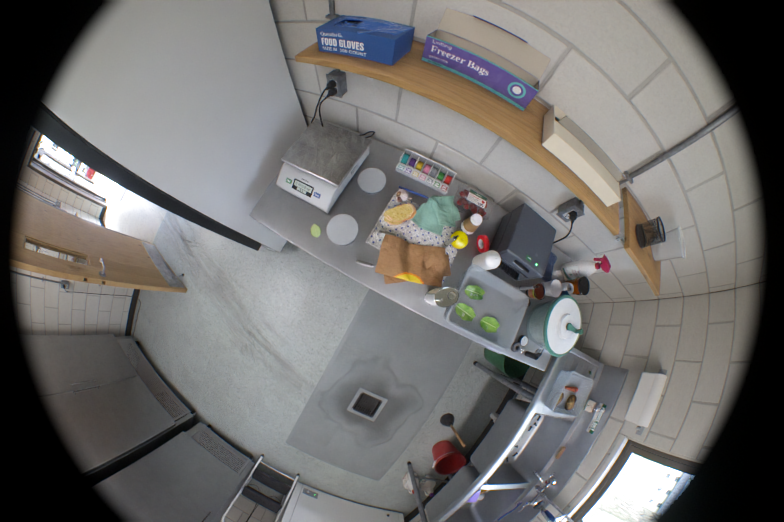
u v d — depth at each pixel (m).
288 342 1.545
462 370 1.603
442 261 0.816
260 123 0.725
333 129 0.801
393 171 0.900
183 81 0.294
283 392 1.450
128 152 0.245
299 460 1.299
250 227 1.056
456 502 0.607
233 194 0.809
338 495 1.221
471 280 0.835
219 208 0.761
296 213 0.833
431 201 0.861
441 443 1.408
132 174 0.292
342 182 0.793
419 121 0.759
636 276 0.644
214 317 1.510
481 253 0.860
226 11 0.225
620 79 0.184
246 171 0.816
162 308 1.438
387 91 0.677
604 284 0.915
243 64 0.448
